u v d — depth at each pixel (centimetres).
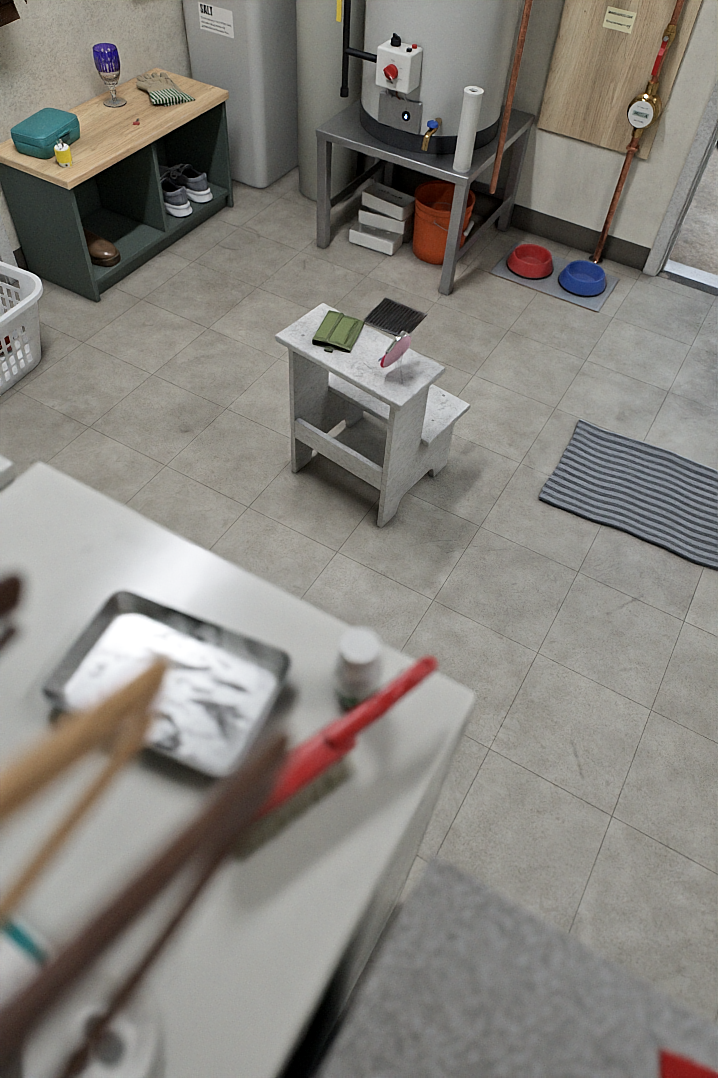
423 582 209.0
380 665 81.9
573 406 257.2
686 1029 68.7
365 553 214.1
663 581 213.6
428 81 247.9
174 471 229.4
